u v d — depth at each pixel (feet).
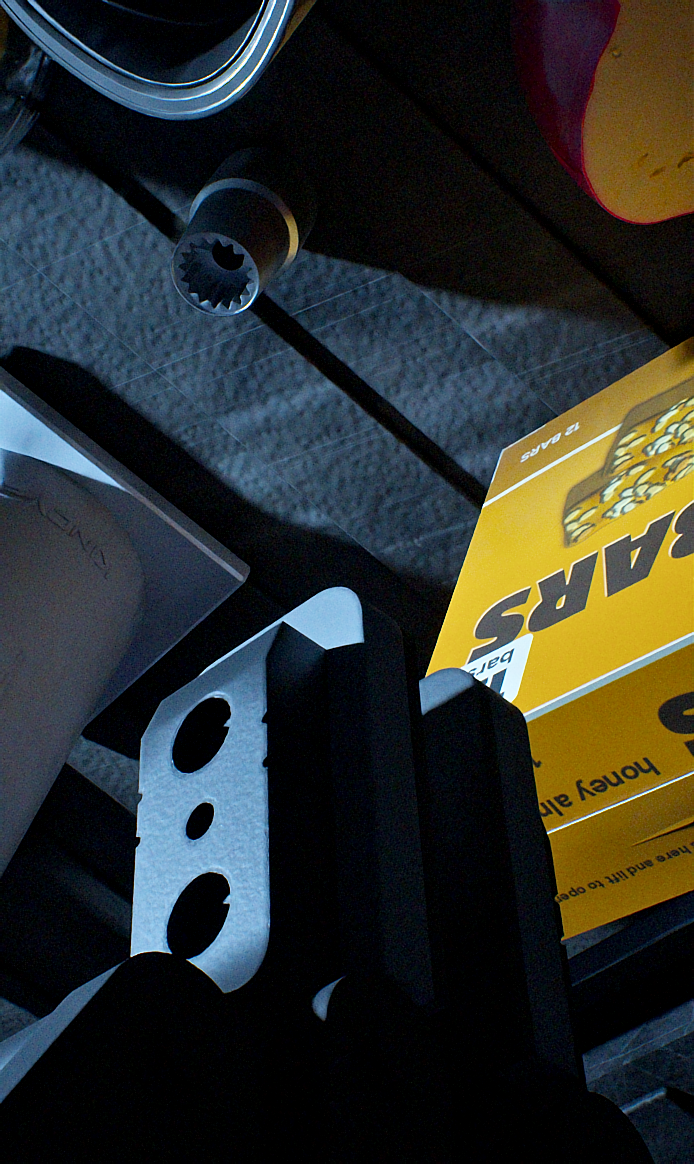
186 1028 0.325
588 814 1.308
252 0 0.835
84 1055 0.310
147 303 1.697
